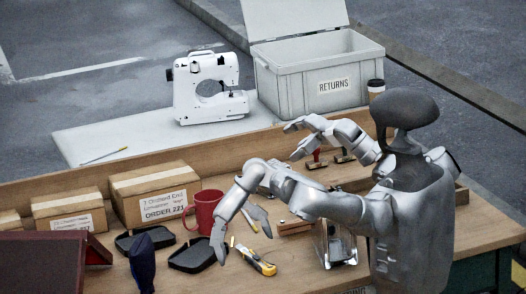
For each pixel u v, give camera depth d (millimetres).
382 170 2381
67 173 2802
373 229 2027
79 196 2707
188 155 2907
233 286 2348
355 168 2918
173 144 3493
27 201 2789
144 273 2291
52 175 2789
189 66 3571
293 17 3840
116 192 2679
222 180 2923
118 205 2696
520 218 4121
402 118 2038
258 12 3805
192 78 3584
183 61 3596
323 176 2886
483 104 4386
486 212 2579
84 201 2675
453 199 2174
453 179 2204
